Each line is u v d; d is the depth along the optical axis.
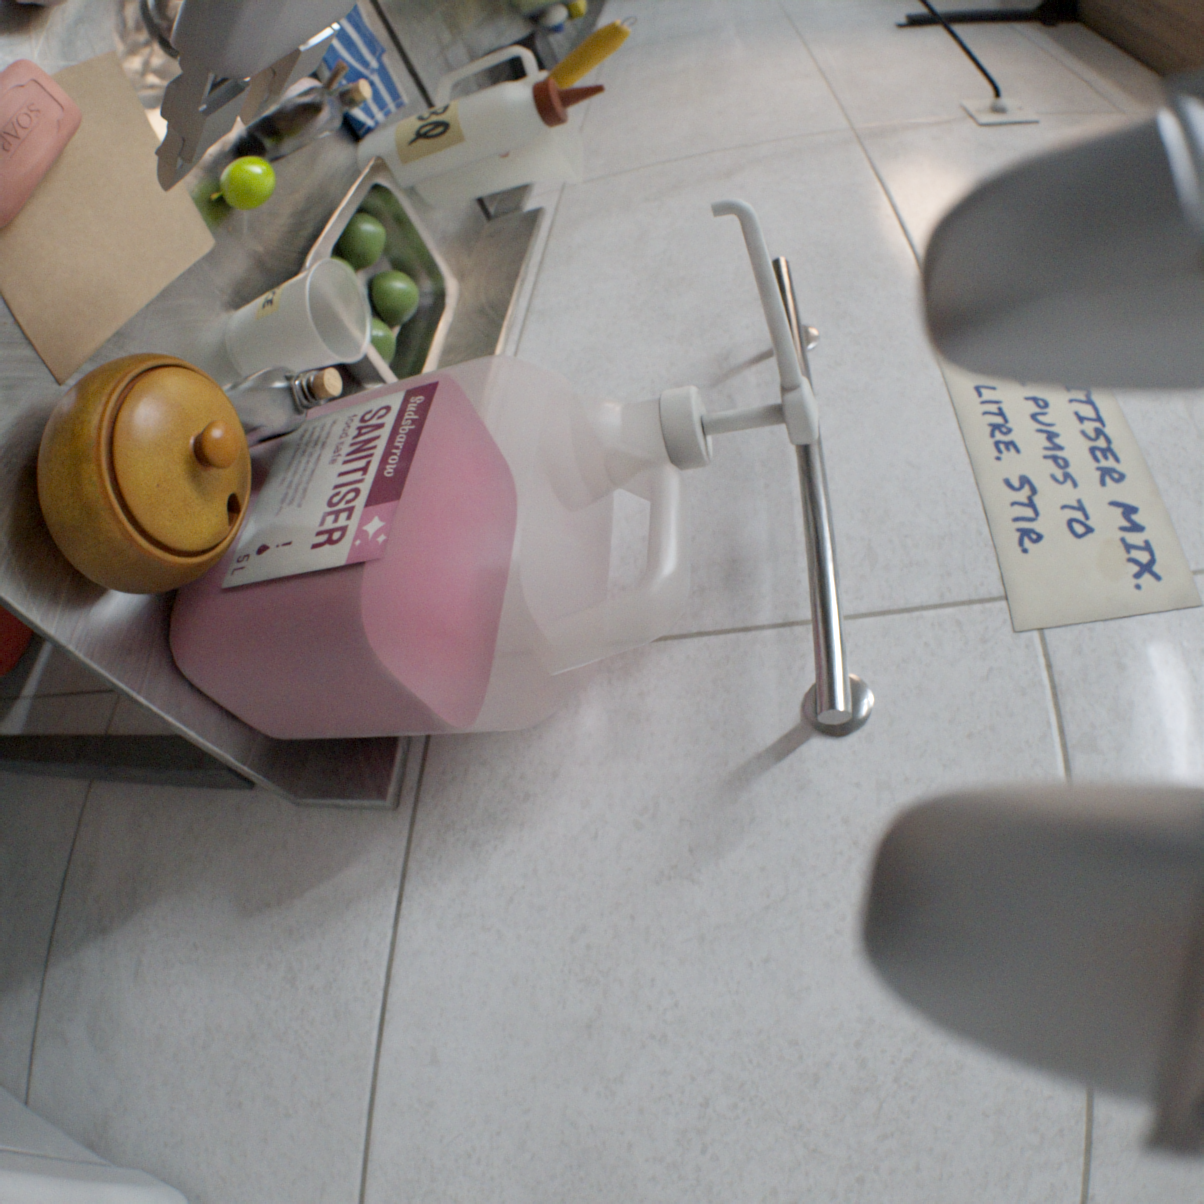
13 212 0.244
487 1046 0.342
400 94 0.639
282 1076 0.360
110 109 0.311
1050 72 0.719
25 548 0.283
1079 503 0.395
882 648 0.395
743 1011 0.317
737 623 0.434
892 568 0.419
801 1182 0.260
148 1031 0.400
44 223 0.281
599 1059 0.323
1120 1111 0.223
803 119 0.780
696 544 0.475
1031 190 0.051
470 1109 0.324
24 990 0.451
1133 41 0.676
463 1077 0.336
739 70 0.945
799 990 0.314
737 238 0.657
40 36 0.248
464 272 0.756
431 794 0.438
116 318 0.336
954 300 0.060
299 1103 0.348
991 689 0.360
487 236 0.800
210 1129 0.349
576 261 0.722
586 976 0.350
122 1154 0.348
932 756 0.353
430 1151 0.315
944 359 0.067
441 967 0.375
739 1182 0.269
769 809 0.369
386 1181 0.310
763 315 0.580
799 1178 0.261
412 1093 0.337
